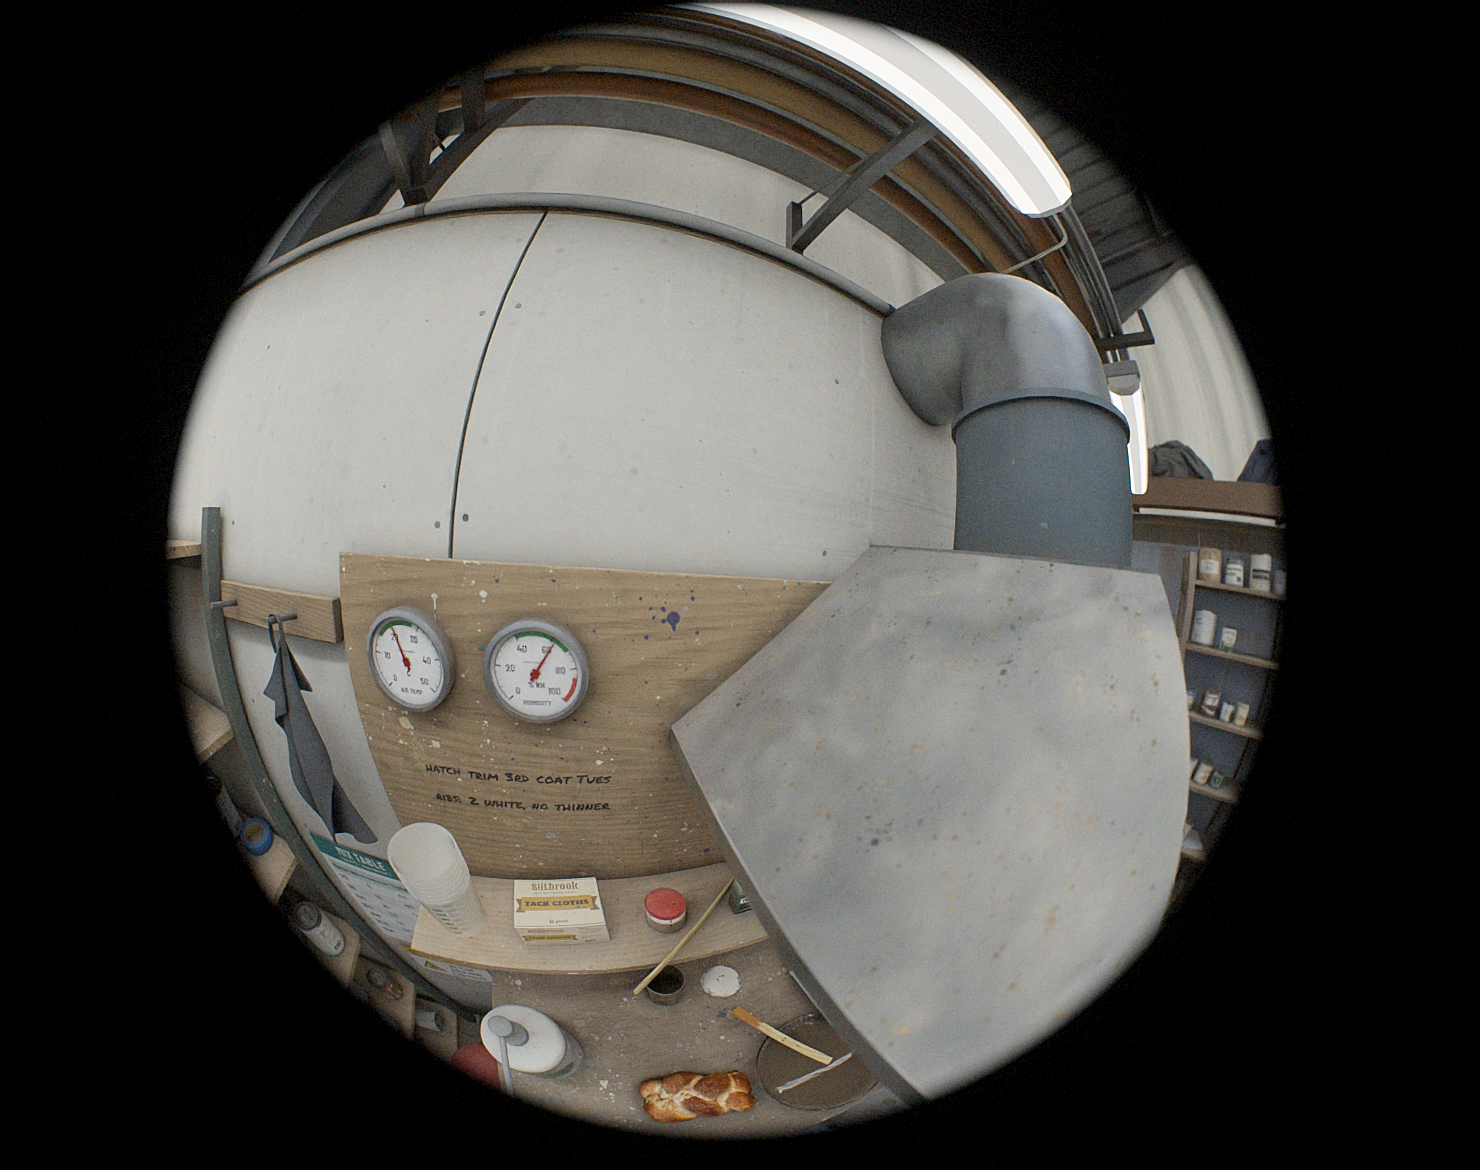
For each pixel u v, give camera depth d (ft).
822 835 0.626
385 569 0.853
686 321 1.269
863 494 1.728
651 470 1.303
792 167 1.850
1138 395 1.178
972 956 0.208
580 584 1.170
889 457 1.788
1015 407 0.950
